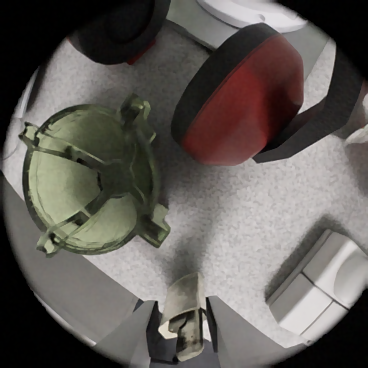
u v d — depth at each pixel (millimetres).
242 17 117
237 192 143
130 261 144
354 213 145
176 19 126
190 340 81
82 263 504
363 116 141
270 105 61
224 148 73
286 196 143
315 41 128
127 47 111
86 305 393
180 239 144
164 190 142
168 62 136
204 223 144
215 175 142
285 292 135
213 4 116
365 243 147
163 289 146
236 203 143
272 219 144
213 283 146
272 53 56
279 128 70
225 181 142
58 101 136
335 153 142
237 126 64
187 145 82
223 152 76
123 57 115
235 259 146
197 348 76
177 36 135
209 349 1090
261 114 62
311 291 117
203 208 143
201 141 74
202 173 141
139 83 137
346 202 145
